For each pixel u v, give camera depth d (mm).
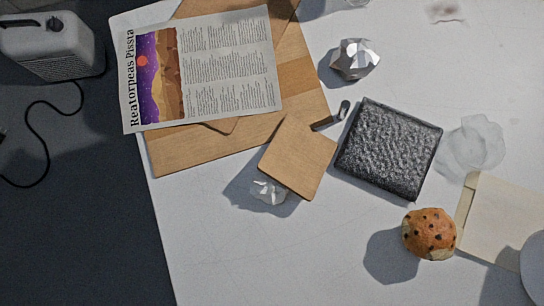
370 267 443
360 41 462
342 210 457
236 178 470
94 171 1237
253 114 481
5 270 1188
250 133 477
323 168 462
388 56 493
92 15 1348
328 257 447
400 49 494
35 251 1195
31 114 1285
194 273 450
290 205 461
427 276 439
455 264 440
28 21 1071
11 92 1303
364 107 464
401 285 438
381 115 461
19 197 1231
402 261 443
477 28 495
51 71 1208
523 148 463
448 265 440
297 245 452
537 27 492
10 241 1204
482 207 449
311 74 488
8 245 1202
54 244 1196
